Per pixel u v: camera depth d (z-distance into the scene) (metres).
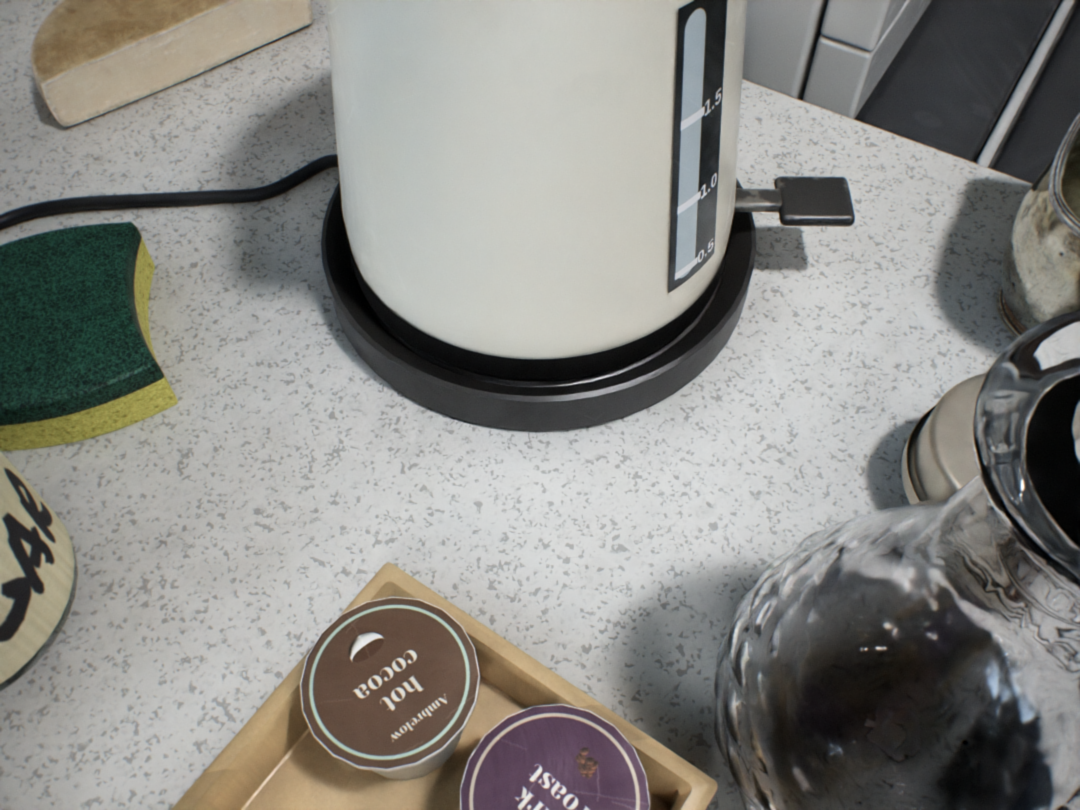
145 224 0.454
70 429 0.382
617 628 0.348
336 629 0.296
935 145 0.555
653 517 0.372
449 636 0.295
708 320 0.399
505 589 0.356
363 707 0.284
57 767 0.322
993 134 0.582
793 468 0.383
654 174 0.319
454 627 0.297
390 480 0.380
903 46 0.603
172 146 0.482
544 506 0.374
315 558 0.363
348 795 0.313
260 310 0.426
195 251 0.445
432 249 0.339
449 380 0.379
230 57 0.514
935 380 0.406
